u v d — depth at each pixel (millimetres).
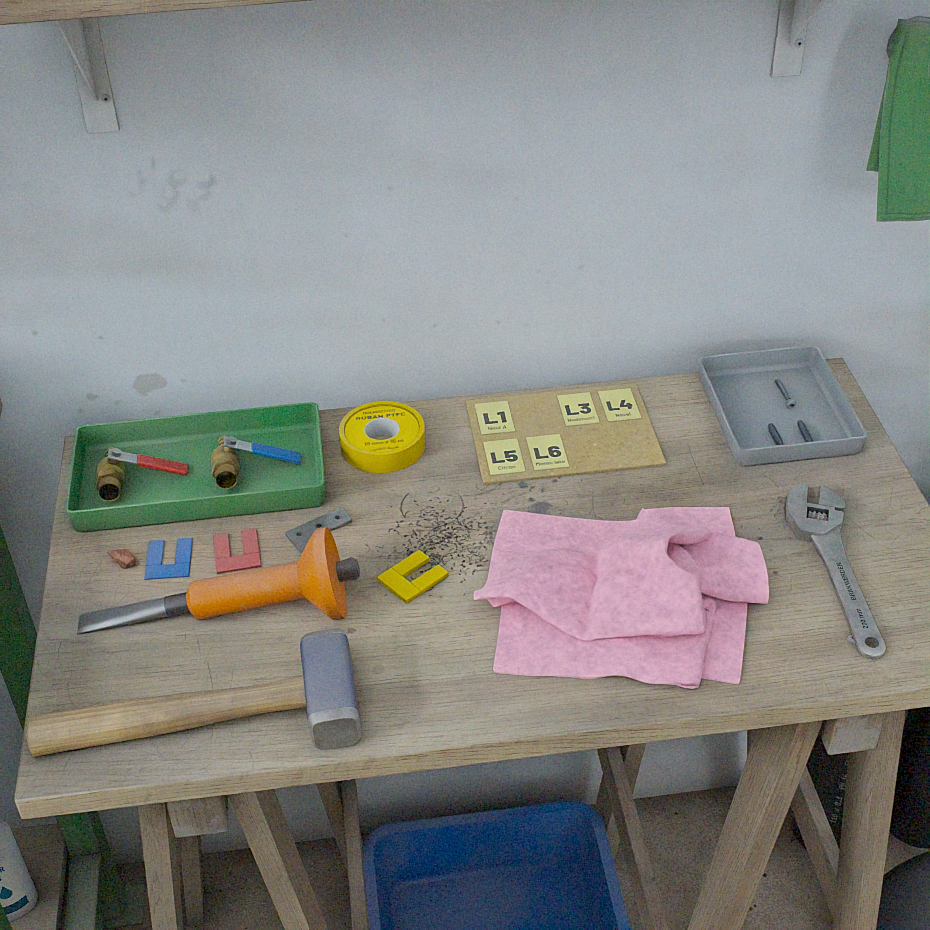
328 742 1066
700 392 1412
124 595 1208
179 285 1311
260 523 1275
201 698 1080
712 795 1962
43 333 1326
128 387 1380
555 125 1256
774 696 1104
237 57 1173
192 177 1240
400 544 1250
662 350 1442
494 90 1225
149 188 1241
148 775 1059
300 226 1288
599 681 1121
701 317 1420
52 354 1342
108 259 1283
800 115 1283
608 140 1273
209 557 1242
